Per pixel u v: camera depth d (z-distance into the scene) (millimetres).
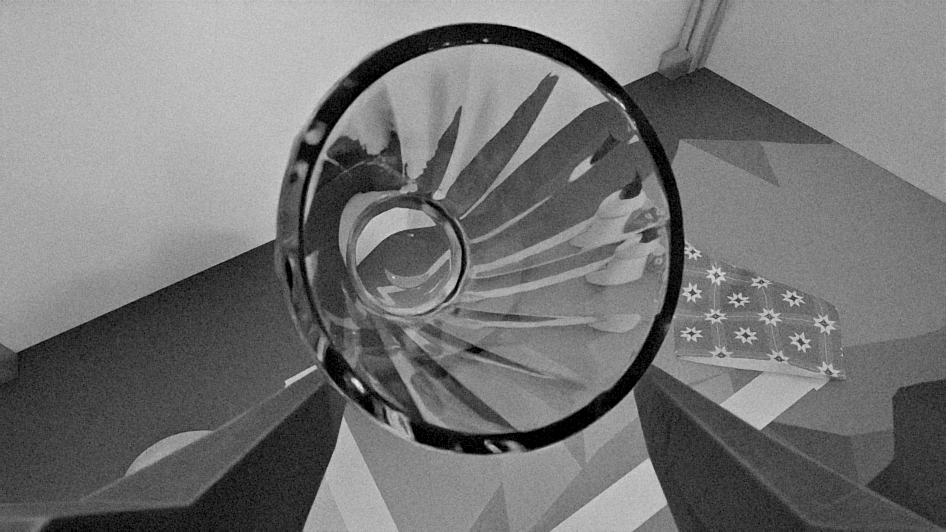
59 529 51
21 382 573
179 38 470
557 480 485
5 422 544
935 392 524
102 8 425
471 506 474
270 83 545
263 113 563
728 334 557
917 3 617
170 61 479
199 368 575
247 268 663
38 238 523
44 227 519
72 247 548
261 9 491
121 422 539
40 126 458
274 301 628
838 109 747
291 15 510
